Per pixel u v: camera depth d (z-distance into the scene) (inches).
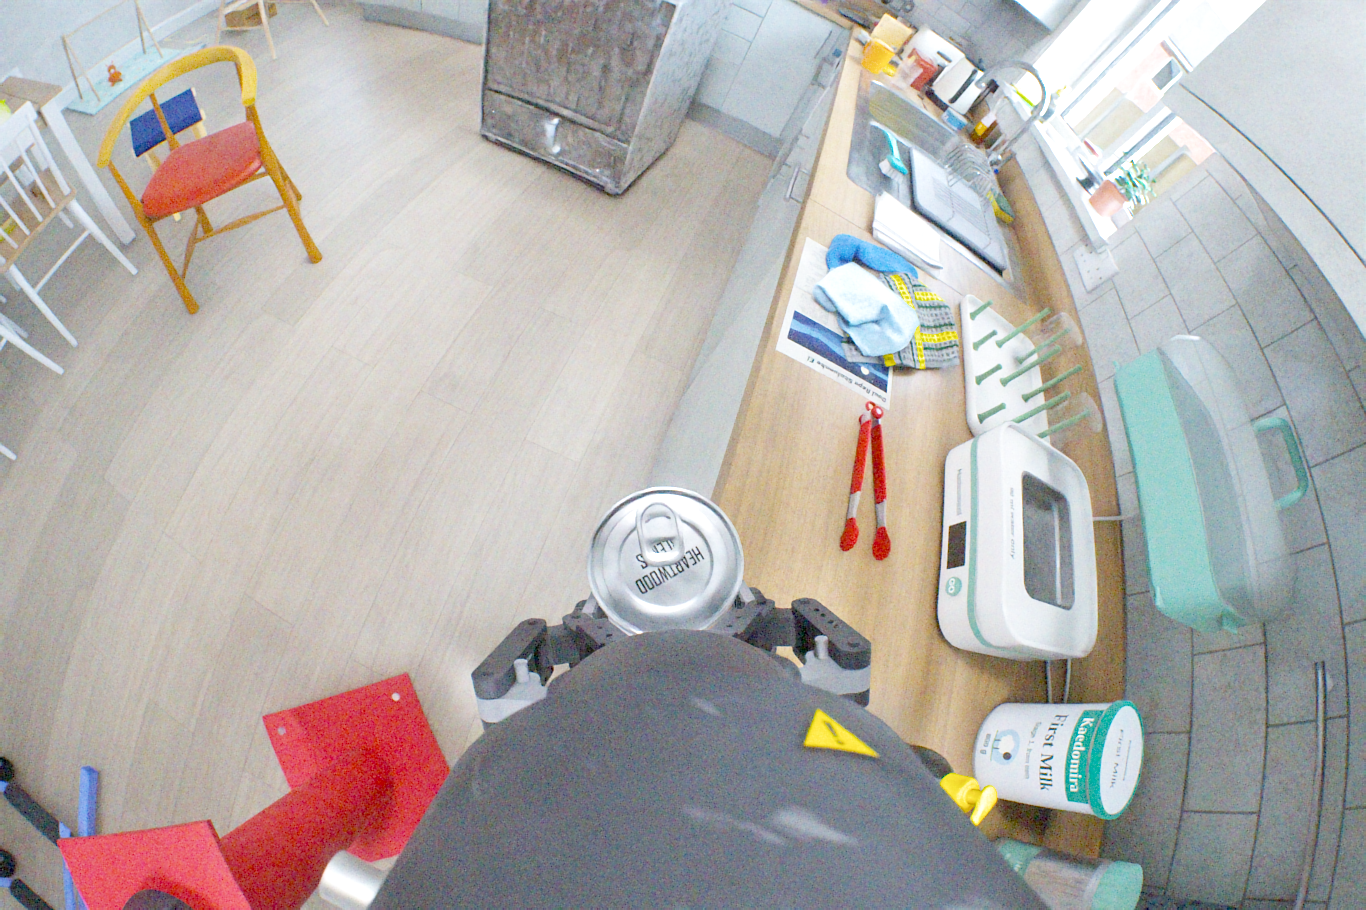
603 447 54.14
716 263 72.65
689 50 54.66
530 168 68.05
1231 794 8.41
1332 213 5.54
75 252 31.21
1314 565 9.38
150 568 28.48
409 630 38.96
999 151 41.91
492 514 46.69
